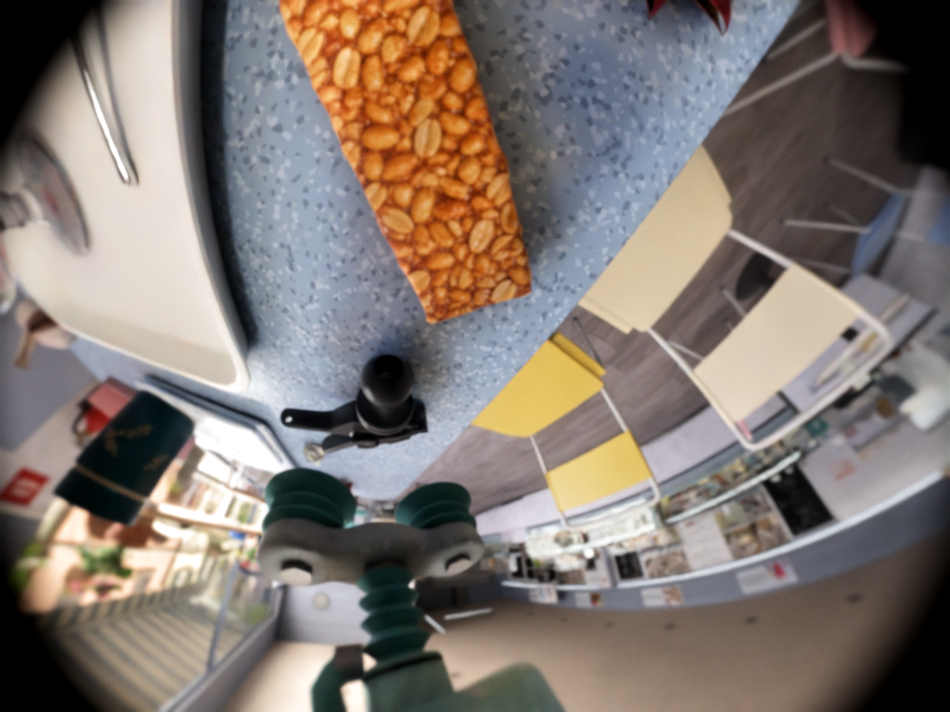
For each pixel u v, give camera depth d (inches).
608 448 22.37
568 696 36.98
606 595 126.37
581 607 137.12
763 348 9.42
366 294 3.42
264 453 6.97
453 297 3.04
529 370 21.23
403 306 3.67
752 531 69.27
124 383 3.90
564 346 20.25
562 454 88.64
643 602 98.23
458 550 2.10
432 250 2.54
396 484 11.08
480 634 115.41
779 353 8.33
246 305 3.09
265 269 2.73
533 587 198.34
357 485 11.58
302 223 2.40
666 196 10.04
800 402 40.98
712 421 73.13
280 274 2.86
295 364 4.33
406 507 2.67
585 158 2.15
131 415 2.83
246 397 5.10
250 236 2.28
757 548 61.04
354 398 5.33
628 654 53.12
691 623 54.18
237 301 2.98
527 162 2.23
